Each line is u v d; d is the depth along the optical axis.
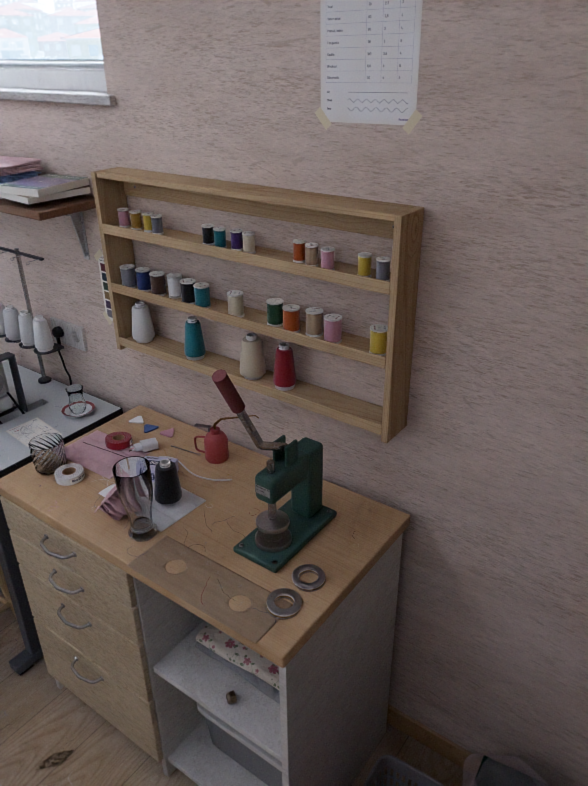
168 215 1.680
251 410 1.782
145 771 1.825
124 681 1.681
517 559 1.449
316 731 1.458
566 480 1.304
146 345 1.796
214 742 1.798
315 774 1.529
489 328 1.275
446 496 1.499
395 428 1.434
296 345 1.592
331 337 1.416
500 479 1.395
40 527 1.618
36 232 2.059
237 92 1.409
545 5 1.011
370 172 1.296
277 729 1.459
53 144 1.842
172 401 1.980
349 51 1.225
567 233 1.122
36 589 1.798
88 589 1.591
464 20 1.088
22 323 2.094
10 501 1.678
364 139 1.277
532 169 1.115
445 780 1.793
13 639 2.237
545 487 1.338
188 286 1.630
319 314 1.440
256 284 1.592
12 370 2.031
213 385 1.836
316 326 1.449
